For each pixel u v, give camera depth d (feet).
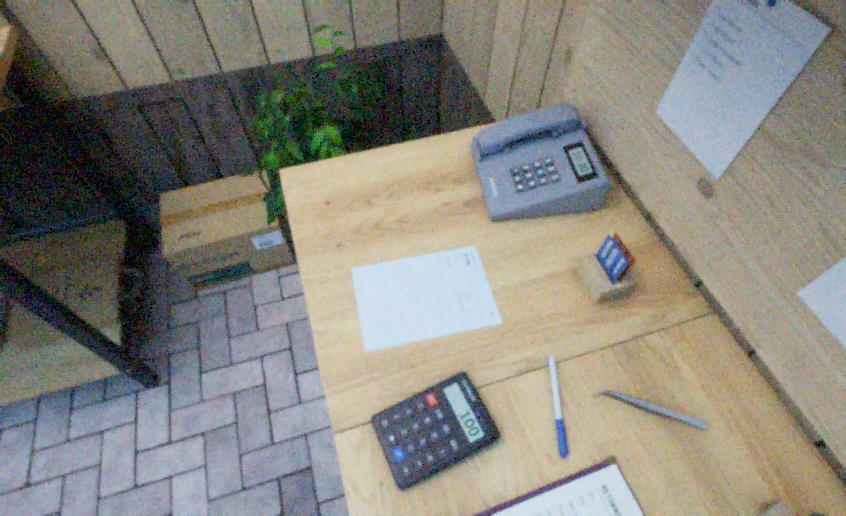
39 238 5.628
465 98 5.137
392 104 5.910
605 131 2.763
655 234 2.610
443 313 2.334
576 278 2.450
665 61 2.189
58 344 4.861
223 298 5.840
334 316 2.329
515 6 3.557
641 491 1.885
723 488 1.890
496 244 2.574
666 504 1.859
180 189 5.727
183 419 5.015
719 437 2.001
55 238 5.628
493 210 2.622
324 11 4.735
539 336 2.266
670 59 2.158
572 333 2.274
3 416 5.034
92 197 5.670
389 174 2.872
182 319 5.682
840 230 1.627
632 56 2.390
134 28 4.338
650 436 2.004
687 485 1.897
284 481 4.672
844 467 1.840
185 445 4.867
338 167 2.906
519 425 2.031
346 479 1.913
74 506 4.551
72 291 5.080
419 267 2.487
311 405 5.094
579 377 2.151
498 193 2.673
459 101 5.347
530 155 2.749
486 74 4.411
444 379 2.147
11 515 4.511
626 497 1.840
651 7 2.188
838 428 1.821
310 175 2.868
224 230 5.369
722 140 1.985
